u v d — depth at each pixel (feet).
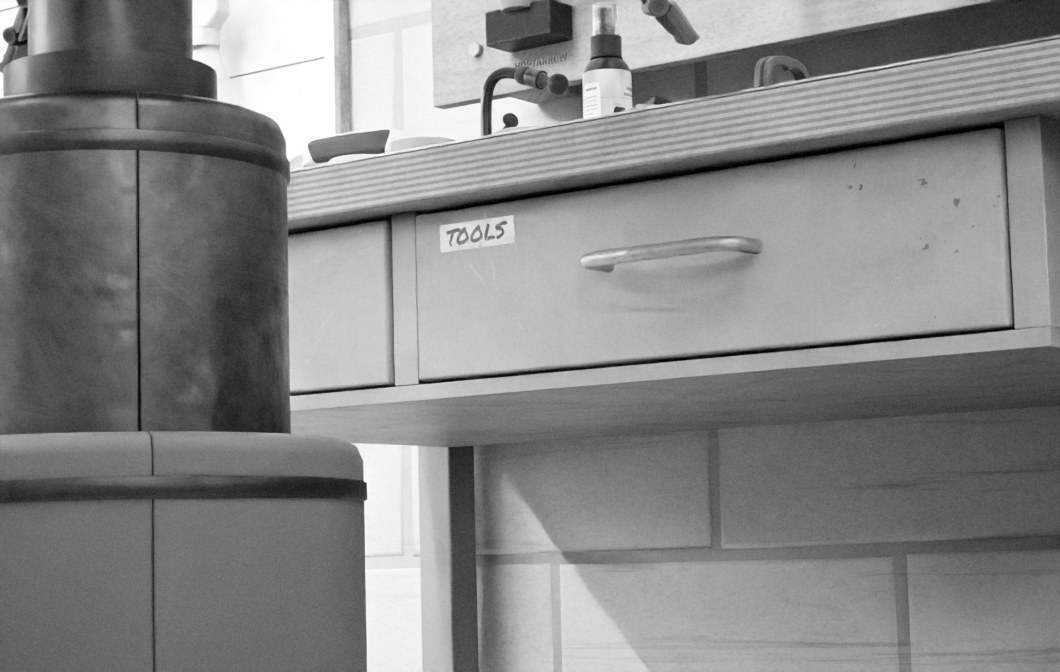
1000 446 6.420
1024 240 4.335
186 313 3.900
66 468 3.674
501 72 5.646
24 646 3.646
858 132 4.470
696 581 7.023
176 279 3.897
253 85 8.306
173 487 3.703
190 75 4.121
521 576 7.446
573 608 7.306
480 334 5.133
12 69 4.105
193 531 3.717
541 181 4.950
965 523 6.471
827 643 6.722
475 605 7.457
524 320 5.057
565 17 6.882
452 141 5.114
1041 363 4.681
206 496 3.729
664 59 6.694
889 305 4.491
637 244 4.880
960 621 6.455
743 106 4.636
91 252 3.854
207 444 3.753
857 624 6.665
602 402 5.484
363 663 4.077
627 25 6.786
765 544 6.875
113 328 3.845
